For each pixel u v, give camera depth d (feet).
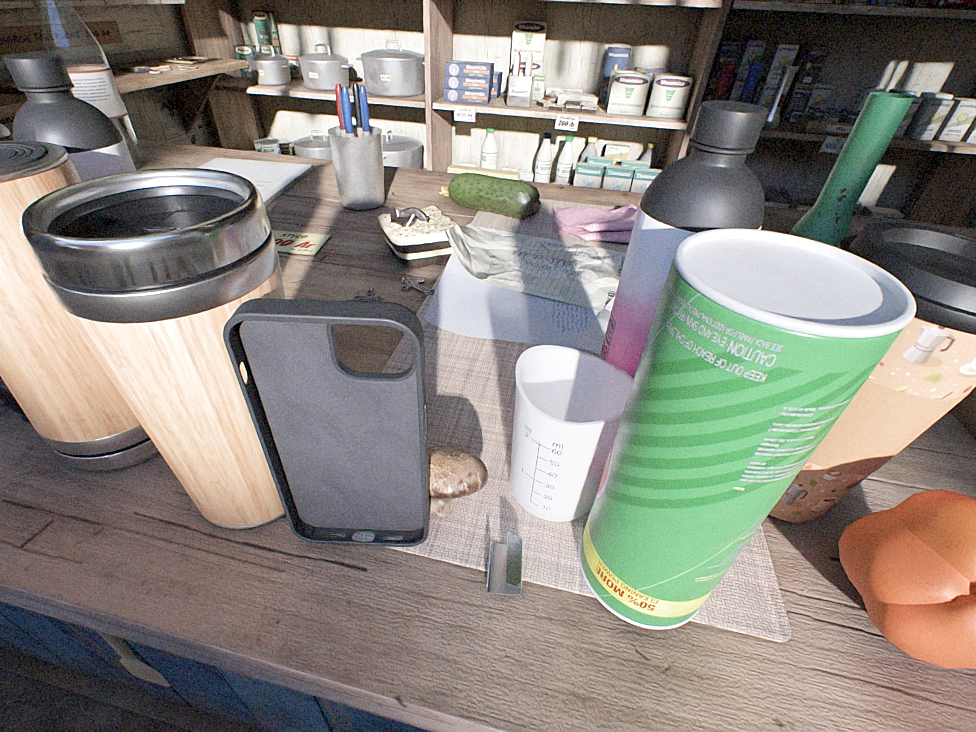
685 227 0.657
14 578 0.806
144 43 5.560
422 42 6.436
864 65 5.551
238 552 0.855
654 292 0.729
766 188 6.278
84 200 0.648
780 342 0.421
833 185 1.805
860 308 0.448
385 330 1.415
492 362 1.298
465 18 6.162
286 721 2.691
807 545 0.903
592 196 2.398
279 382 0.658
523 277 1.678
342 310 0.565
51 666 3.260
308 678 0.719
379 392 0.666
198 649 0.761
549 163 6.602
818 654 0.753
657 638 0.764
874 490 1.010
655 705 0.692
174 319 0.578
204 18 6.183
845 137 5.121
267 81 6.356
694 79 5.449
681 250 0.513
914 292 0.630
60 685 3.175
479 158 7.183
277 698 2.423
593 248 1.886
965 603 0.595
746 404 0.469
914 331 0.644
